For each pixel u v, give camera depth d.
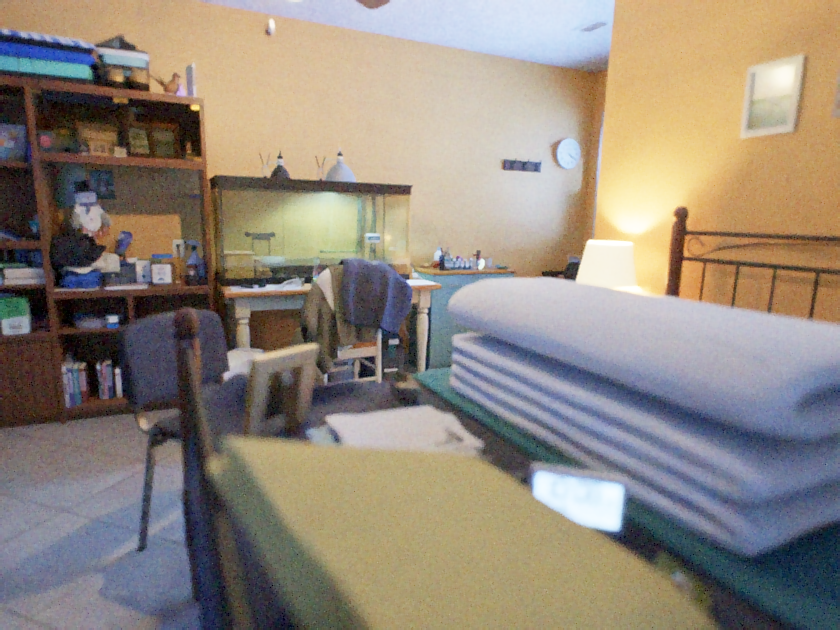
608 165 2.732
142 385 1.842
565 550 0.711
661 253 2.473
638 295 1.404
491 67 4.301
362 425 1.335
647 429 0.978
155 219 3.469
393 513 0.654
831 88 1.814
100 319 3.108
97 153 2.897
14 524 2.039
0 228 2.918
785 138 1.956
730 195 2.157
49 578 1.745
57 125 3.112
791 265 1.887
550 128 4.648
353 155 3.949
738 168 2.121
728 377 0.843
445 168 4.288
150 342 1.903
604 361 1.057
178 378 1.517
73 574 1.767
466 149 4.337
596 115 4.786
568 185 4.841
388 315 3.090
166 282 3.164
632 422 1.010
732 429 0.950
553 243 4.887
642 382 0.985
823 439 0.931
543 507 0.850
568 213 4.898
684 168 2.339
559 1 3.227
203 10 3.373
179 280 3.490
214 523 0.652
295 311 3.973
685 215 2.253
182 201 3.517
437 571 0.552
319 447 0.819
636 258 2.605
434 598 0.502
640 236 2.576
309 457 0.752
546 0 3.217
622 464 1.034
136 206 3.409
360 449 0.872
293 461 0.720
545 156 4.678
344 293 2.926
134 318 3.161
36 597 1.659
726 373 0.850
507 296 1.451
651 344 0.991
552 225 4.845
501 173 4.518
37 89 2.676
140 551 1.890
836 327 1.015
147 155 3.041
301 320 2.867
